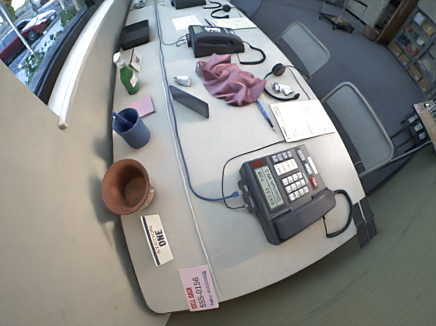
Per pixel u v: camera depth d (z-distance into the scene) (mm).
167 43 645
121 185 392
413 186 586
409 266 188
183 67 580
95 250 280
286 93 537
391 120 1526
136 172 396
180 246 381
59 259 169
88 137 380
